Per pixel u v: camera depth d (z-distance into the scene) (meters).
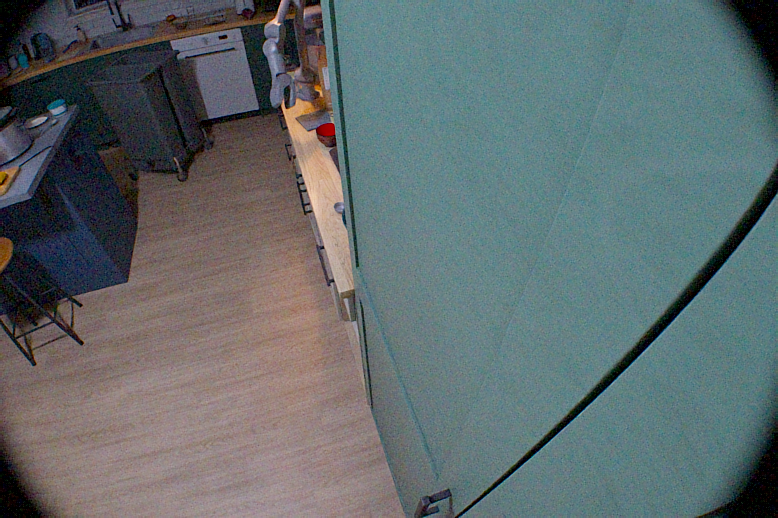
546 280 0.178
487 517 0.356
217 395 1.765
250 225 2.584
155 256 2.400
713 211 0.093
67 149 1.833
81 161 1.970
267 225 2.580
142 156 2.801
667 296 0.114
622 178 0.121
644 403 0.132
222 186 2.898
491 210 0.228
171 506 1.424
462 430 0.371
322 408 1.722
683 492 0.118
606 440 0.158
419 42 0.265
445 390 0.425
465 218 0.266
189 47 2.964
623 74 0.109
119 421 1.663
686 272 0.105
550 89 0.154
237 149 3.263
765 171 0.076
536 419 0.218
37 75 2.642
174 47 2.922
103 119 3.120
